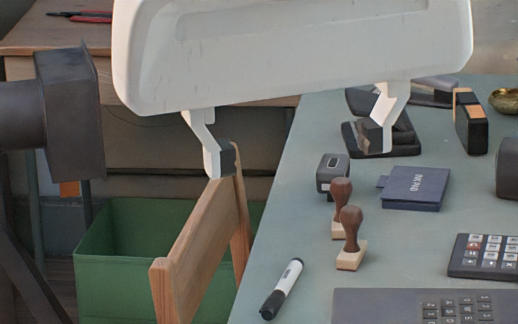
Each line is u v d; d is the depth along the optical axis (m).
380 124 0.848
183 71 0.790
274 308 1.702
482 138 2.107
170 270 1.638
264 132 3.436
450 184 2.040
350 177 2.076
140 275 3.111
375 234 1.905
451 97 2.299
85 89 2.153
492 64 2.743
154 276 1.636
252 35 0.794
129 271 3.112
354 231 1.813
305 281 1.793
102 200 3.553
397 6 0.815
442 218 1.941
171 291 1.640
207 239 1.811
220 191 1.883
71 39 2.910
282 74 0.807
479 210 1.959
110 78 2.899
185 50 0.786
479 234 1.864
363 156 2.131
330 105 2.339
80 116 2.167
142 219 3.396
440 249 1.858
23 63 2.909
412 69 0.829
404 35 0.820
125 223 3.408
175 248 1.708
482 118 2.102
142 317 3.151
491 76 2.433
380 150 0.853
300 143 2.198
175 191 3.528
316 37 0.805
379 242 1.883
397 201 1.969
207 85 0.797
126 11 0.778
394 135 2.128
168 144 3.483
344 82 0.820
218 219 1.866
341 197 1.886
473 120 2.100
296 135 2.228
